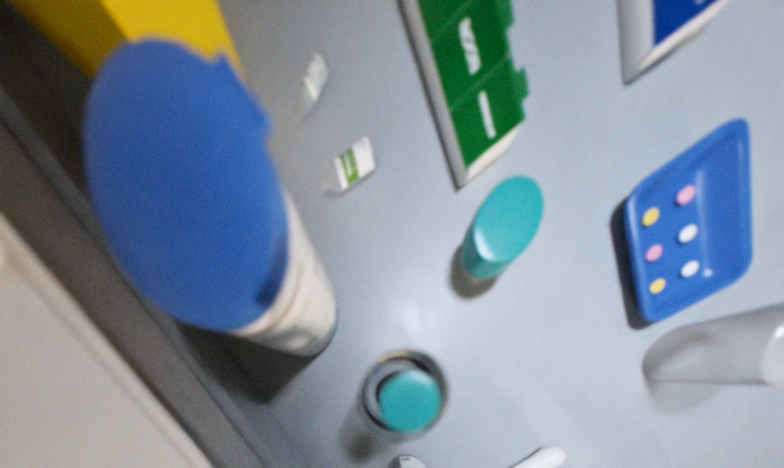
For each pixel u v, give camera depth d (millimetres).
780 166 179
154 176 103
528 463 281
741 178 172
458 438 300
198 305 122
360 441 320
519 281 227
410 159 203
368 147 193
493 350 254
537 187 163
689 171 183
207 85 89
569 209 203
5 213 153
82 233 199
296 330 182
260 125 93
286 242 116
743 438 257
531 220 170
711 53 163
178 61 88
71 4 119
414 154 202
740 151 167
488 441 296
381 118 196
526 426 282
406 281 239
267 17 182
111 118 97
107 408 113
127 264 119
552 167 194
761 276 204
